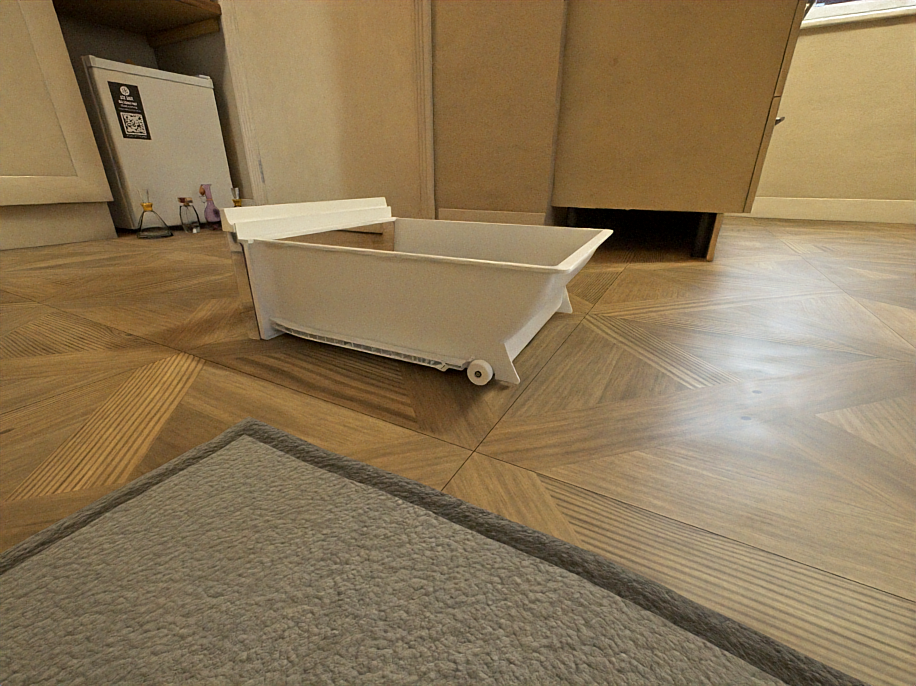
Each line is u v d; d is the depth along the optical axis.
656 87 1.156
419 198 1.572
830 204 2.373
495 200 1.441
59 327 0.677
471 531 0.286
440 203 1.550
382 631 0.223
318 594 0.243
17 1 1.246
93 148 1.457
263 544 0.274
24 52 1.277
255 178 1.967
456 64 1.350
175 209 1.779
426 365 0.521
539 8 1.185
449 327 0.497
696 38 1.081
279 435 0.389
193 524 0.291
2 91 1.253
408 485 0.328
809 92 2.271
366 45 1.481
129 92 1.565
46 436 0.397
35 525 0.296
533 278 0.419
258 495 0.318
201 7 1.653
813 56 2.218
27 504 0.315
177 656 0.212
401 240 0.865
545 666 0.208
